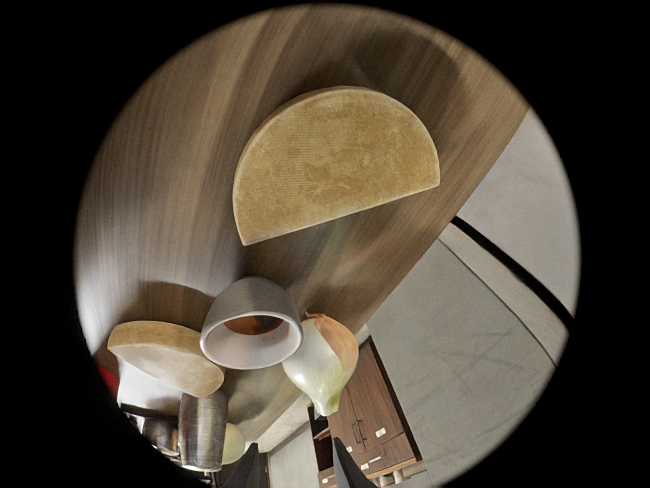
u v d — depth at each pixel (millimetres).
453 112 143
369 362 1543
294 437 2955
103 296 166
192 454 230
